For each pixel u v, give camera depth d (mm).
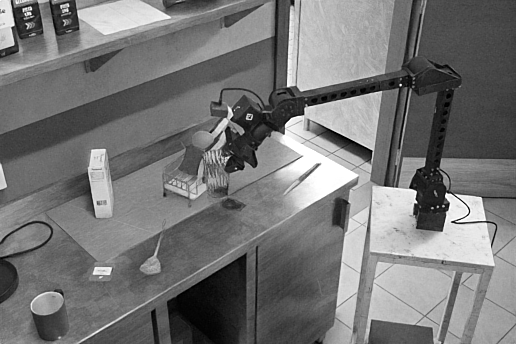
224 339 2401
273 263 2074
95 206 1914
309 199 2042
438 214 1963
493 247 3238
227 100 2352
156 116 2143
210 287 2315
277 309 2225
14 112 1771
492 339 2741
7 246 1837
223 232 1901
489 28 2998
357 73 3591
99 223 1924
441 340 2535
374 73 3499
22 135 1820
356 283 3012
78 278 1733
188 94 2202
